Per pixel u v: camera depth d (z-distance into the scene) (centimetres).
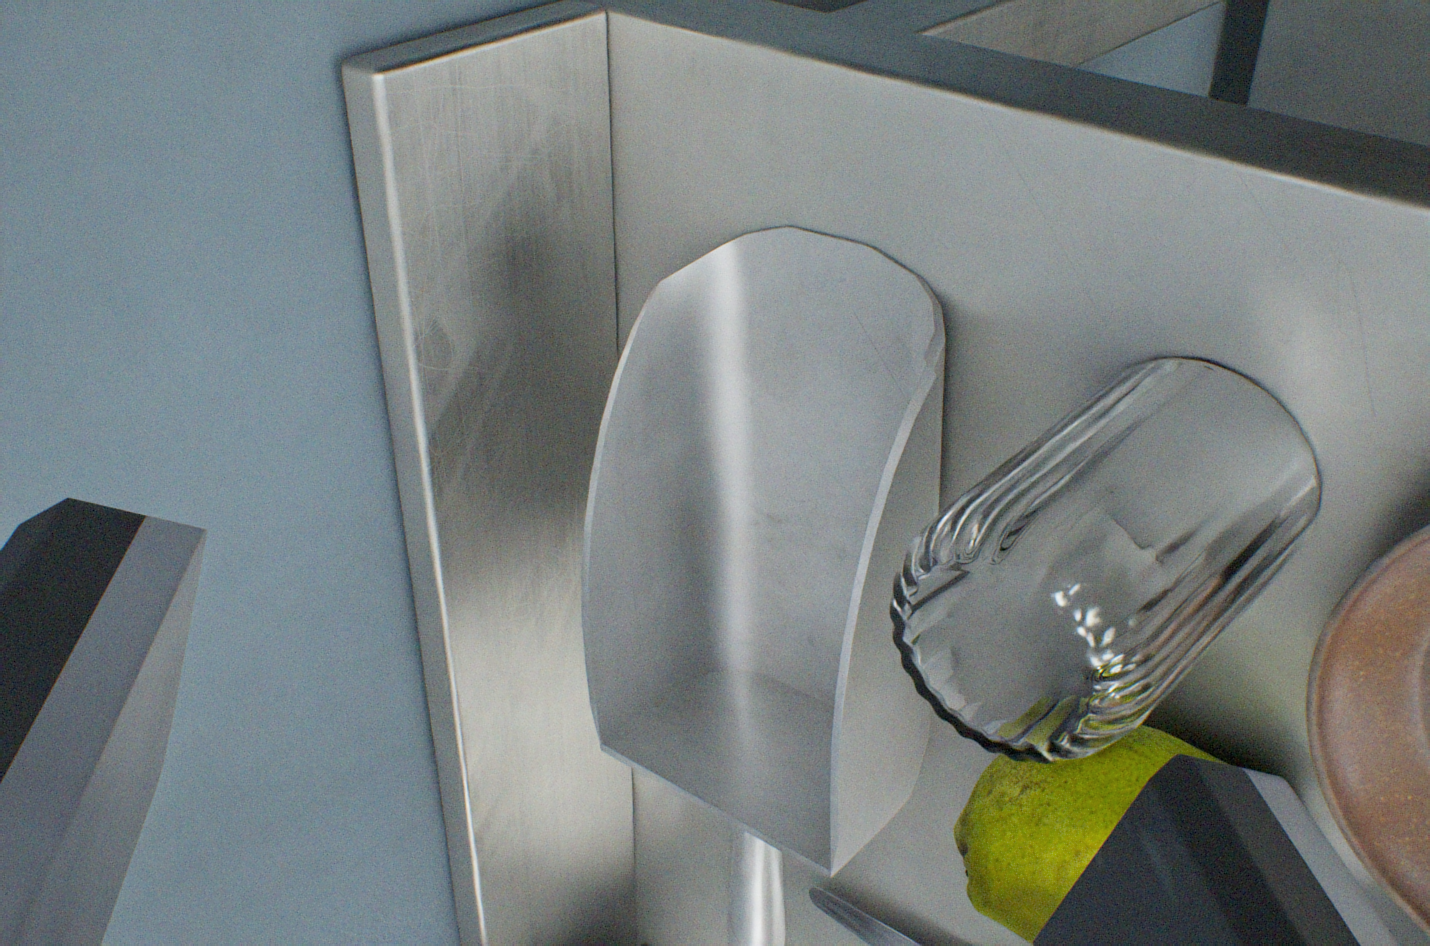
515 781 55.7
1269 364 35.1
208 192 38.5
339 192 41.8
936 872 51.7
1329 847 8.6
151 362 39.1
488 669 51.8
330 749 50.2
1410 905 36.1
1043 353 39.2
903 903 53.7
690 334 46.0
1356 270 32.7
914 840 51.7
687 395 47.0
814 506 47.3
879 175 40.3
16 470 37.2
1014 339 39.7
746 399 47.2
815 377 44.9
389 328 43.4
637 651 49.9
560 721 56.5
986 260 39.2
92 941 7.4
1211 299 35.3
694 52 42.8
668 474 47.9
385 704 51.5
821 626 49.6
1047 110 36.2
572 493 51.8
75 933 6.6
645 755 49.3
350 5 39.7
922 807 50.7
